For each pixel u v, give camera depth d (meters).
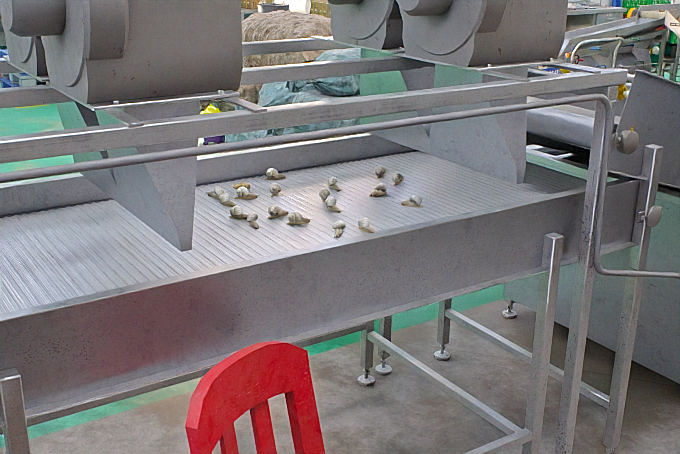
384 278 2.088
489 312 4.010
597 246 2.372
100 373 1.730
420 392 3.306
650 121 2.491
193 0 1.693
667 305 3.180
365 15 2.497
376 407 3.198
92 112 2.065
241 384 1.661
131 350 1.754
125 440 2.972
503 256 2.308
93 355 1.709
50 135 1.460
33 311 1.590
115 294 1.668
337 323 2.044
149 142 1.560
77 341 1.680
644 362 3.319
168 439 2.981
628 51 8.761
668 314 3.183
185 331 1.813
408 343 3.698
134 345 1.754
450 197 2.572
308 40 2.786
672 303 3.159
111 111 1.630
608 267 3.388
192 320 1.815
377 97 1.830
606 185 2.433
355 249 2.009
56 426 3.050
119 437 2.989
